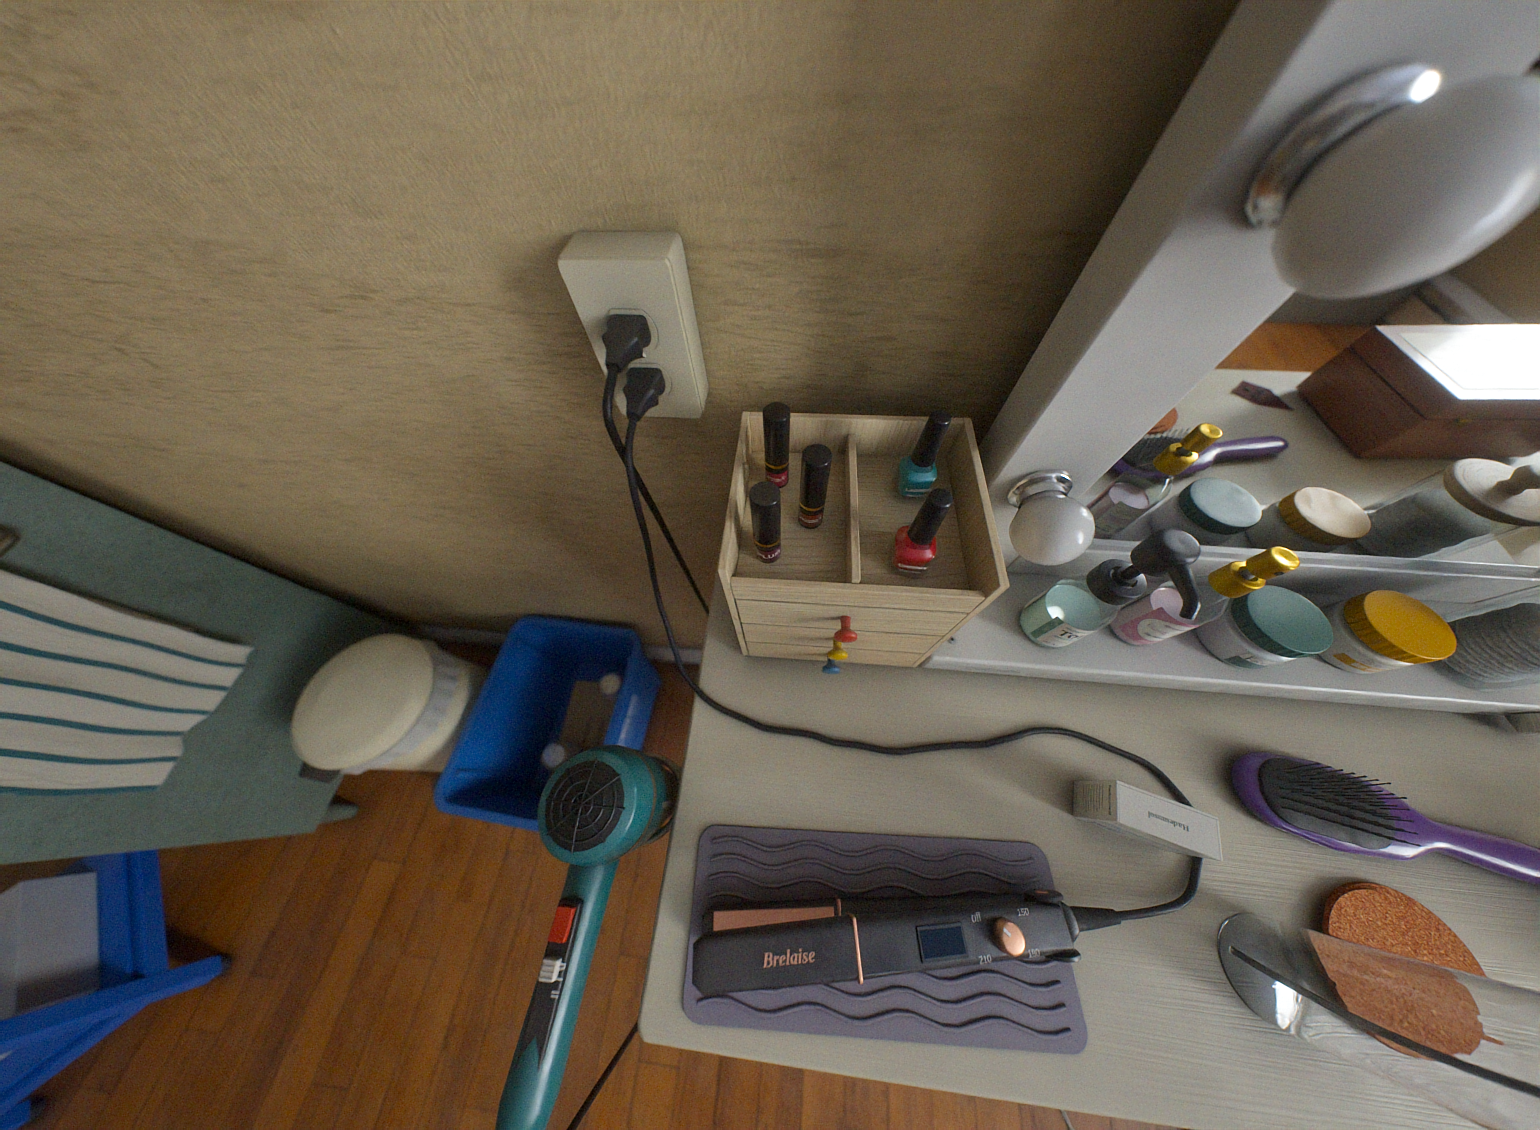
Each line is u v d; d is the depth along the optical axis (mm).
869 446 326
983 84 186
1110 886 315
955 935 263
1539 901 301
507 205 246
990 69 182
